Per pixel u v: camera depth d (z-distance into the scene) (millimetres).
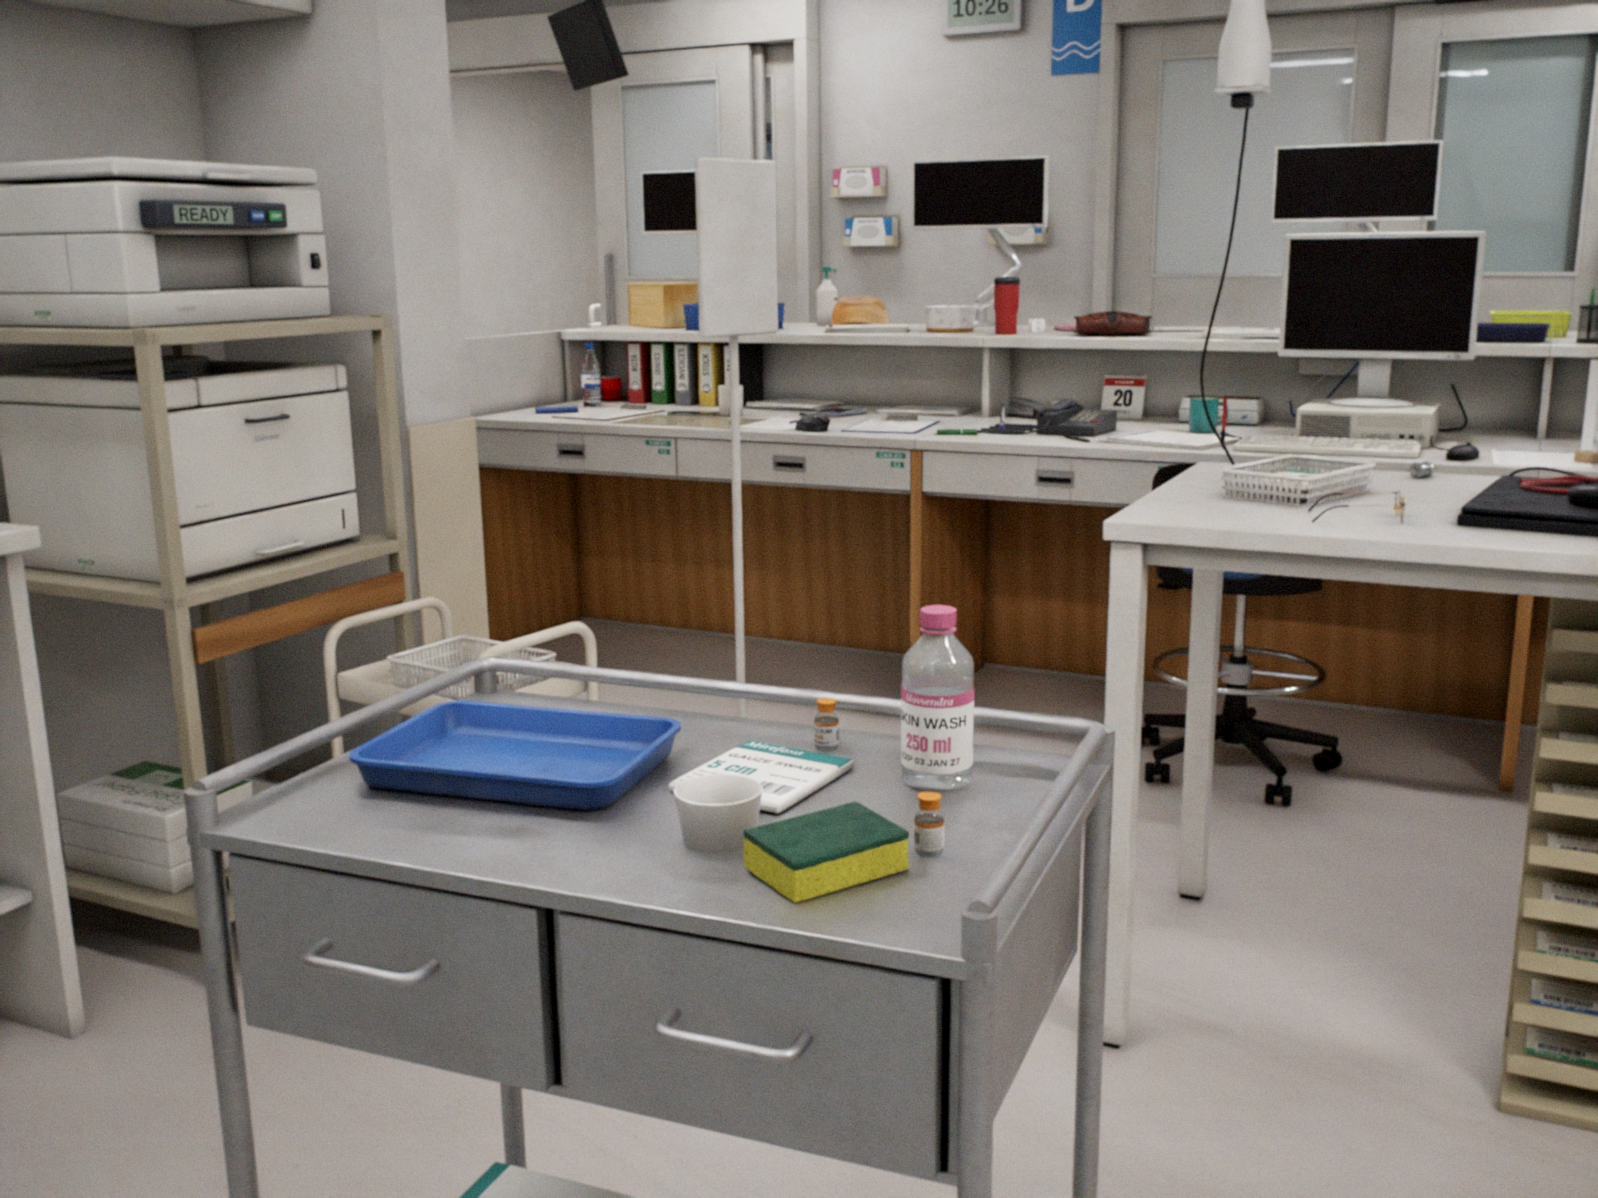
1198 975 2762
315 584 3466
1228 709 3803
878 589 4933
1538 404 4174
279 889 1174
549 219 10908
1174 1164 2194
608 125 7221
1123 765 2393
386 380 2991
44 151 2983
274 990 1200
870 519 4892
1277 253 6108
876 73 6718
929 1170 1004
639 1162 2214
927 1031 981
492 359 4944
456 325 3366
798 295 6954
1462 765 3856
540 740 1385
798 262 6919
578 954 1076
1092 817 1324
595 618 5466
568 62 6859
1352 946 2869
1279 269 6118
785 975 1014
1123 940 2458
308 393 2932
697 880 1080
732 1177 2176
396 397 3021
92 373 2836
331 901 1156
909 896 1049
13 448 2774
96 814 2869
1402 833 3416
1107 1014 2499
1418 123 5726
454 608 3432
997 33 6444
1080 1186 1408
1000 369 4721
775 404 4959
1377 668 4284
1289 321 4041
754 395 5147
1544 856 2272
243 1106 1248
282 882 1171
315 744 1304
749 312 3521
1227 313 6231
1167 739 4088
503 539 5033
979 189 5068
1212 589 2923
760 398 5195
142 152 3189
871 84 6739
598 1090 1097
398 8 3108
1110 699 2379
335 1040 1187
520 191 10574
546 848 1142
